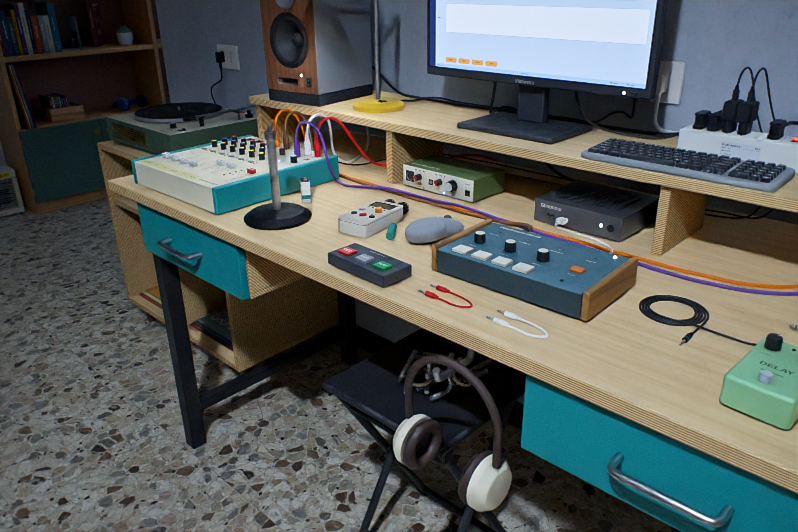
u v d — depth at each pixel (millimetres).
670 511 736
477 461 913
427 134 1321
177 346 1654
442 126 1346
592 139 1229
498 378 1272
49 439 1827
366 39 1630
